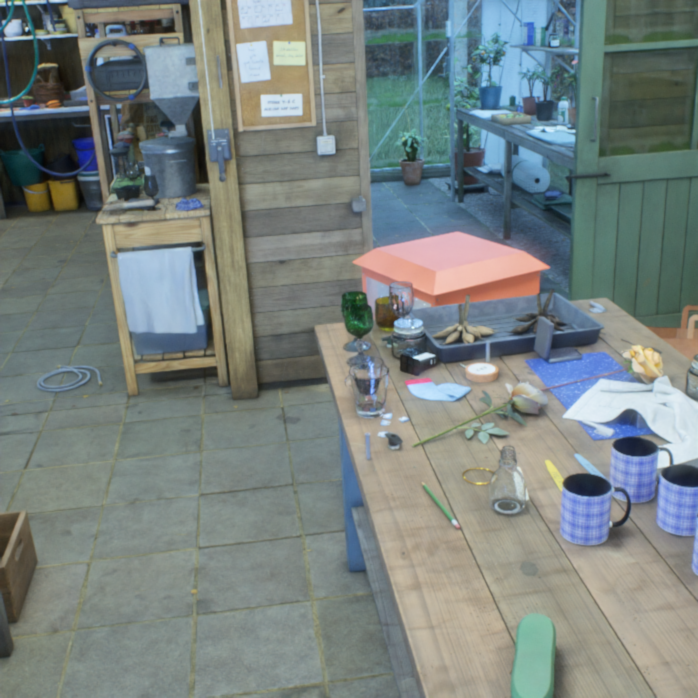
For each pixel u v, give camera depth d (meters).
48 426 3.927
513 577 1.425
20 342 4.982
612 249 4.103
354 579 2.763
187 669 2.425
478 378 2.148
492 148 8.490
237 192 3.742
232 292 3.896
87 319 5.285
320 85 3.717
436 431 1.921
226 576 2.813
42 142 8.499
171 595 2.737
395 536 1.553
